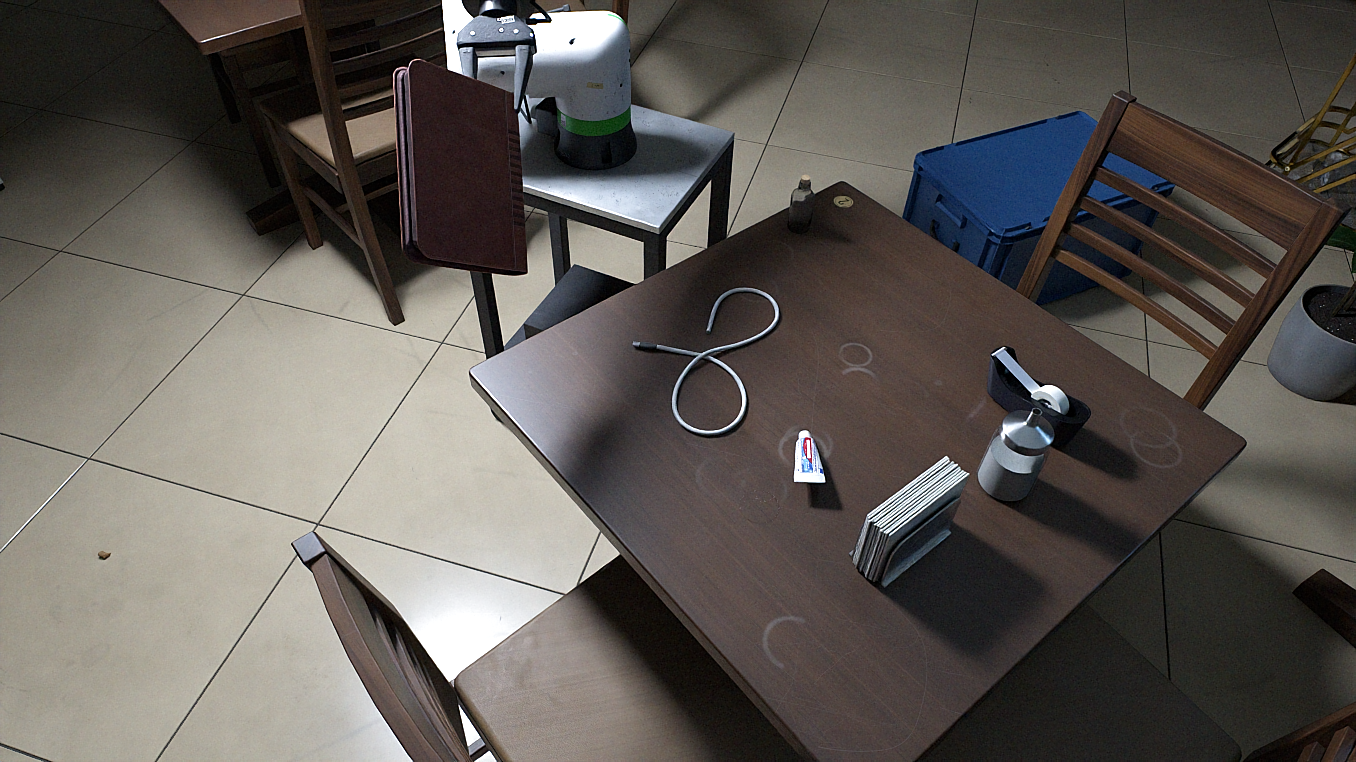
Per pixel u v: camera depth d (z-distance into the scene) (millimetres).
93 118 3081
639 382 1304
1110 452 1239
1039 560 1120
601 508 1155
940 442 1243
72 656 1794
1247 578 1983
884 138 3123
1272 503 2121
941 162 2468
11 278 2532
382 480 2100
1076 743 1262
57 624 1839
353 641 871
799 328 1387
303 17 1828
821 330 1386
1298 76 3489
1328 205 1384
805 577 1096
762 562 1108
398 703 830
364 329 2431
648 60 3443
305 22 1833
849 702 992
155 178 2861
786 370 1327
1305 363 2279
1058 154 2508
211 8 2036
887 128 3166
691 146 1732
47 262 2584
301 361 2347
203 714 1723
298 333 2415
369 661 857
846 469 1207
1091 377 1333
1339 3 3931
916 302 1434
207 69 3317
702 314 1403
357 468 2122
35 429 2175
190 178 2866
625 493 1172
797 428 1253
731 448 1226
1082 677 1328
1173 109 3301
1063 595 1088
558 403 1273
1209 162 1515
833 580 1094
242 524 2010
